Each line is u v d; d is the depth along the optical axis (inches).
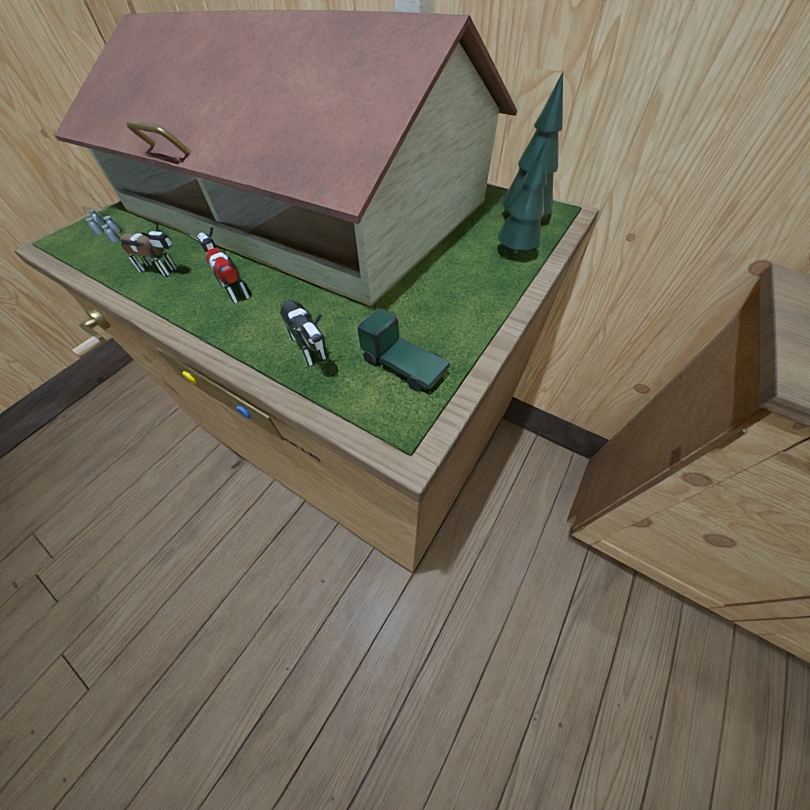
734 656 33.28
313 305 18.37
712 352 25.78
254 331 17.29
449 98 15.40
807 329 17.69
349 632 35.65
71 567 39.62
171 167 16.70
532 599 37.07
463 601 37.13
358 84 13.70
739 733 29.76
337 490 24.74
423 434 13.63
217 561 39.94
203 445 49.08
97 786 28.60
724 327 25.91
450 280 19.42
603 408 38.80
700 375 25.92
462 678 33.18
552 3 18.43
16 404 47.41
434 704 32.05
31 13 32.25
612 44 18.40
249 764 29.67
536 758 29.55
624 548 34.06
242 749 30.28
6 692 32.48
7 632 35.62
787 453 17.22
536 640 34.86
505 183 27.24
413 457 13.31
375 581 38.47
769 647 33.54
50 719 31.33
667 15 16.47
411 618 36.30
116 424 51.48
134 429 50.88
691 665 33.05
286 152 14.31
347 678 33.37
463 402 14.77
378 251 16.33
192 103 16.78
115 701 32.29
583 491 41.29
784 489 19.11
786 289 19.73
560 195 25.72
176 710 31.94
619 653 33.93
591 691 32.23
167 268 20.84
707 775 28.24
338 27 14.54
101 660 34.28
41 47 34.11
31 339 45.71
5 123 34.70
